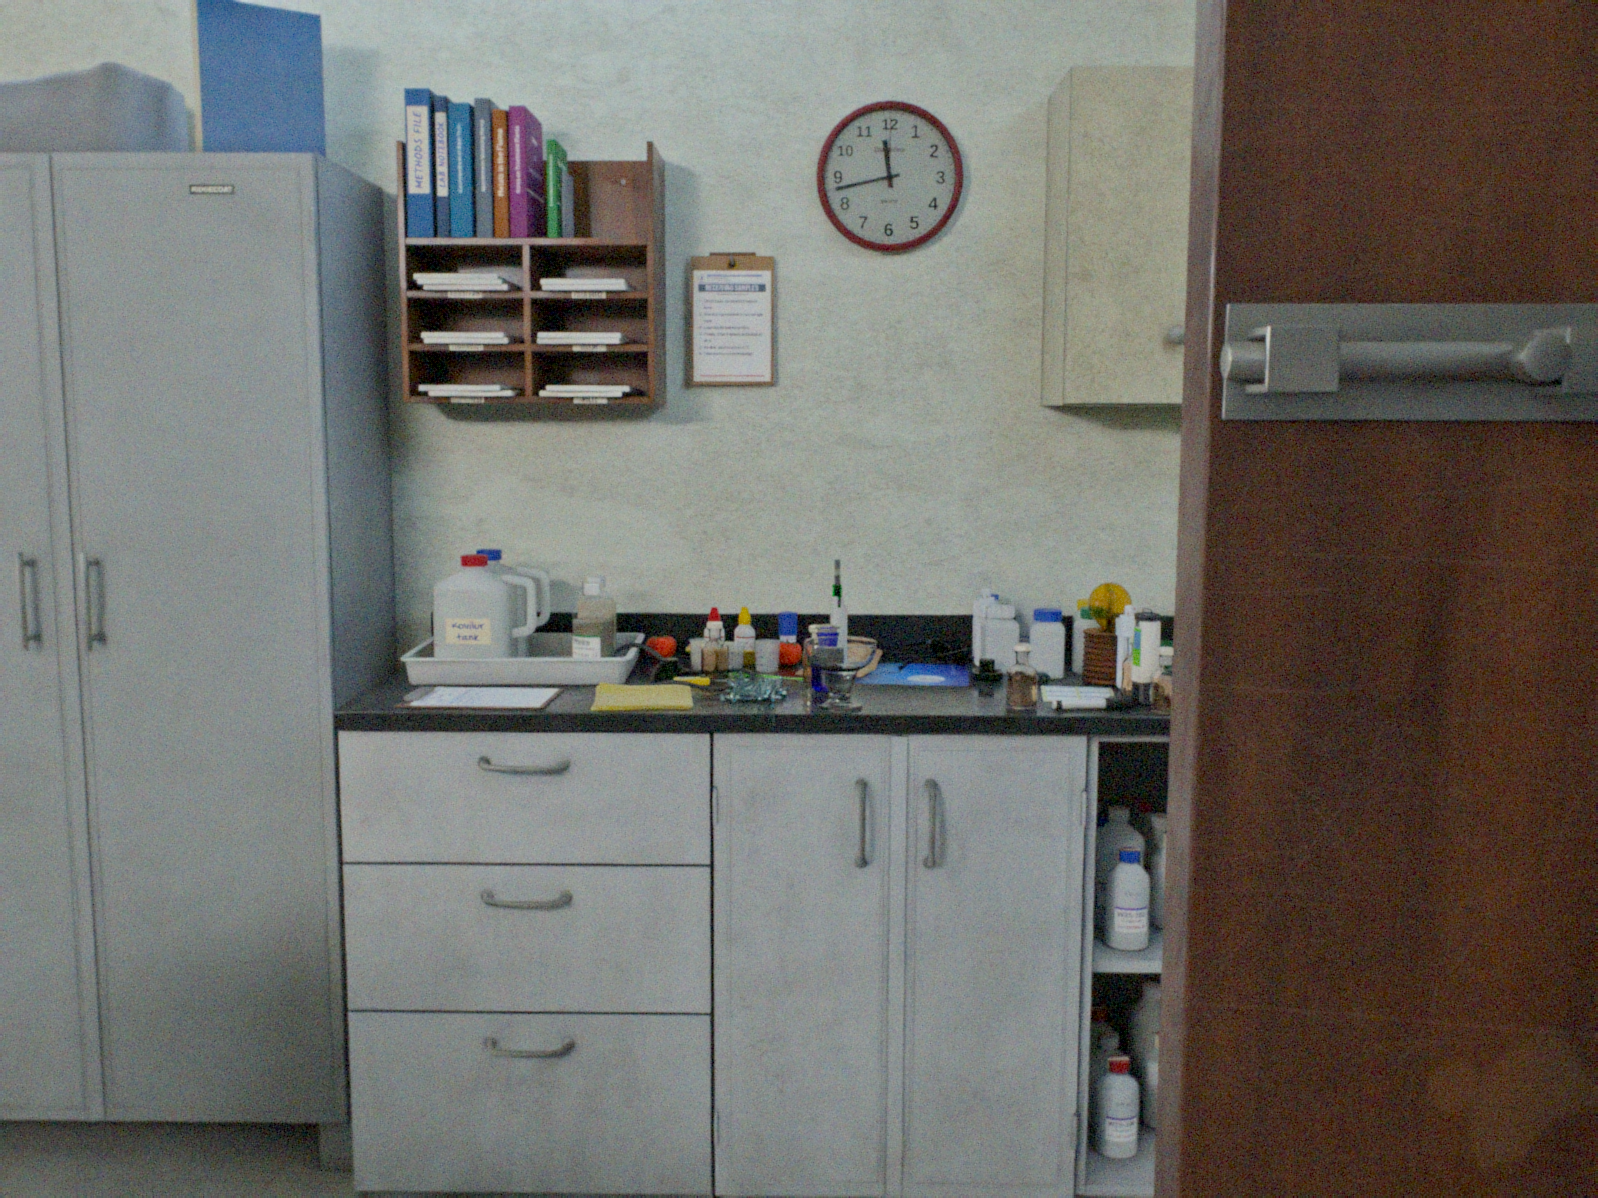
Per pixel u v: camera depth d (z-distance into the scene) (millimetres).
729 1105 2338
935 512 2805
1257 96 462
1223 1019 500
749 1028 2323
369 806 2287
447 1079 2340
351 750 2276
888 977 2306
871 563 2818
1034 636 2558
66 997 2534
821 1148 2346
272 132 2491
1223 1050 501
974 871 2286
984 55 2700
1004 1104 2333
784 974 2311
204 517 2427
